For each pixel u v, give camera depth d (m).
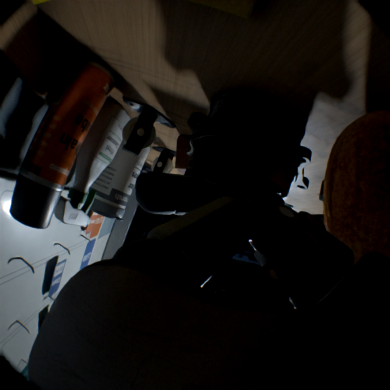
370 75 0.082
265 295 0.094
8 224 0.225
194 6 0.098
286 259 0.061
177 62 0.167
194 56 0.152
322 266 0.051
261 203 0.078
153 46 0.152
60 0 0.090
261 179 0.179
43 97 0.202
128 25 0.129
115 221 1.214
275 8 0.078
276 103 0.166
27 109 0.206
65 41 0.159
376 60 0.067
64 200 0.272
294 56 0.110
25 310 0.298
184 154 0.329
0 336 0.167
